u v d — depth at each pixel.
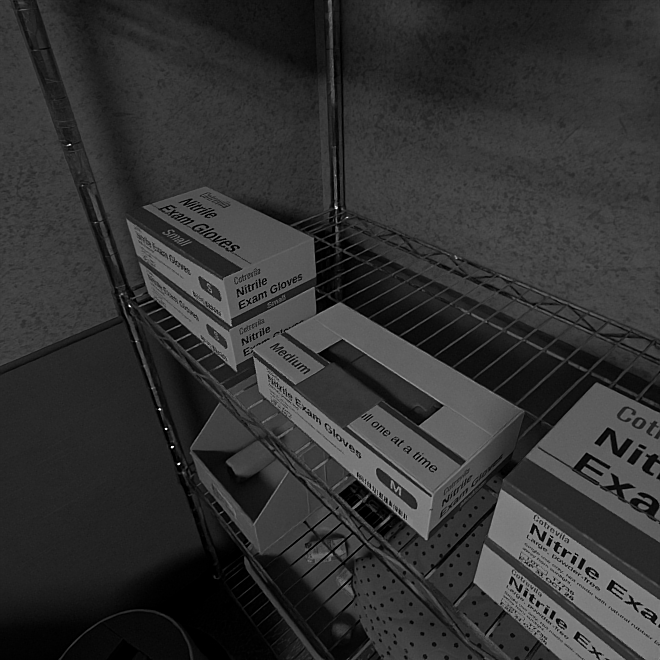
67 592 1.022
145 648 0.901
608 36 0.529
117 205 0.748
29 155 0.645
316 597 1.192
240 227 0.604
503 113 0.652
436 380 0.470
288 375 0.485
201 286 0.563
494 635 0.638
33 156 0.648
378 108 0.808
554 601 0.316
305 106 0.893
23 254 0.691
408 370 0.483
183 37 0.707
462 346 0.893
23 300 0.718
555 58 0.577
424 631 0.647
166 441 0.934
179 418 1.019
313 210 1.015
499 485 0.810
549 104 0.604
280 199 0.947
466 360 0.901
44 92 0.570
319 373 0.484
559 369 0.756
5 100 0.604
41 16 0.538
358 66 0.803
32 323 0.740
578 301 0.685
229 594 1.236
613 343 0.650
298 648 1.251
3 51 0.582
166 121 0.742
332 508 0.470
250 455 0.943
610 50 0.533
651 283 0.602
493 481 0.815
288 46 0.820
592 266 0.649
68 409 0.842
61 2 0.598
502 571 0.346
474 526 0.420
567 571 0.296
